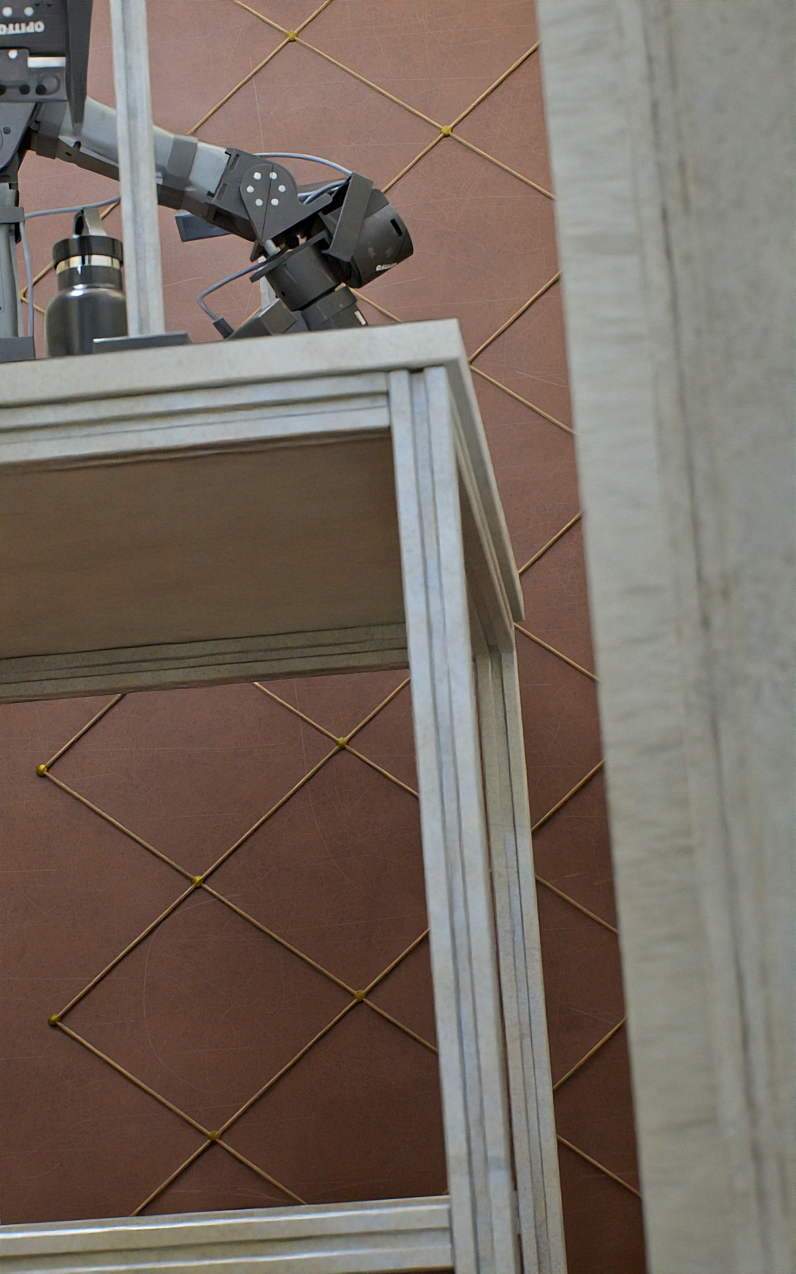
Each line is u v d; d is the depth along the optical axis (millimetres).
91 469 1964
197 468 1981
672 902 1121
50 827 3031
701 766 1053
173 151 2540
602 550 1154
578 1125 2888
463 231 3090
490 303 3069
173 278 3129
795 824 977
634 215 1178
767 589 994
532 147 3098
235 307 3111
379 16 3153
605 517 1156
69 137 2538
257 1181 2925
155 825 3013
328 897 2970
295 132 3141
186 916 2989
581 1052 2902
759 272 1017
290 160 3135
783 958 968
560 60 1197
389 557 2306
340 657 2578
